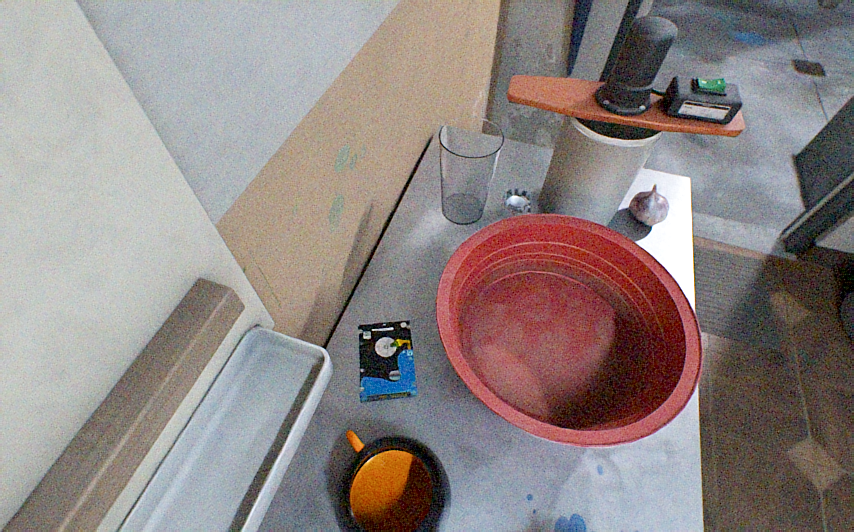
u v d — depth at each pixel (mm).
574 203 596
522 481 442
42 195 166
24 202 161
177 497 288
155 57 213
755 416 1338
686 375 407
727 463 1258
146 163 207
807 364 1439
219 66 255
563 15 1280
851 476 1238
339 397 492
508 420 379
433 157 736
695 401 491
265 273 368
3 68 144
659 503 431
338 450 459
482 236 506
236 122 282
